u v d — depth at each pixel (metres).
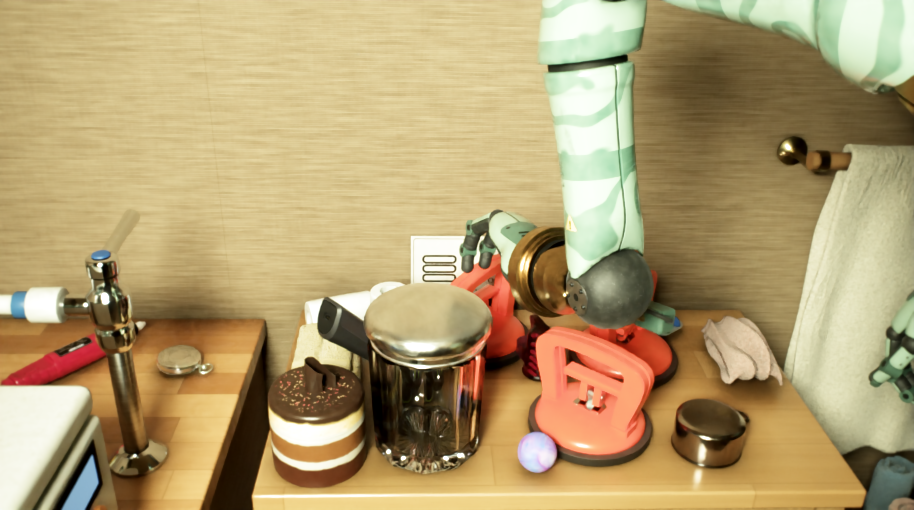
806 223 0.988
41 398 0.578
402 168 0.941
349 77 0.893
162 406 0.852
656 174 0.954
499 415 0.817
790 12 0.336
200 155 0.926
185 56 0.877
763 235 0.993
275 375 1.058
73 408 0.571
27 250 0.970
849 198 0.880
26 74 0.880
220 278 0.994
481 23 0.873
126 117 0.904
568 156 0.493
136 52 0.874
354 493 0.713
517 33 0.878
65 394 0.583
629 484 0.731
